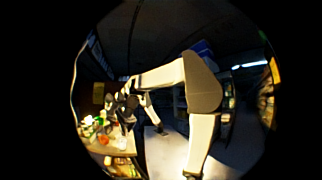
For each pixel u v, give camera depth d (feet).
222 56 10.922
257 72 12.179
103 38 3.323
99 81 3.186
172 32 6.933
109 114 0.985
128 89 0.712
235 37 5.122
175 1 2.014
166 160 0.895
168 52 11.943
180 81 0.495
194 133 0.414
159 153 1.107
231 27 3.757
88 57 2.618
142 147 3.461
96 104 2.889
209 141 0.364
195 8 2.776
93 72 6.794
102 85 3.417
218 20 3.519
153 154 1.037
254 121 4.298
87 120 0.500
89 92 2.378
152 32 6.472
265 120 1.989
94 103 2.739
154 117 2.046
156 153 1.091
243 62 10.795
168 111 20.165
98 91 3.123
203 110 0.346
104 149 0.397
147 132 2.142
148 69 19.248
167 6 2.649
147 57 12.903
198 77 0.370
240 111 11.266
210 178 0.318
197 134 0.405
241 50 7.001
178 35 7.560
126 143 0.928
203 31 6.259
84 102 1.835
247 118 6.206
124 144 0.819
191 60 0.393
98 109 2.981
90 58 3.127
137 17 3.238
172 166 0.730
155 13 3.413
